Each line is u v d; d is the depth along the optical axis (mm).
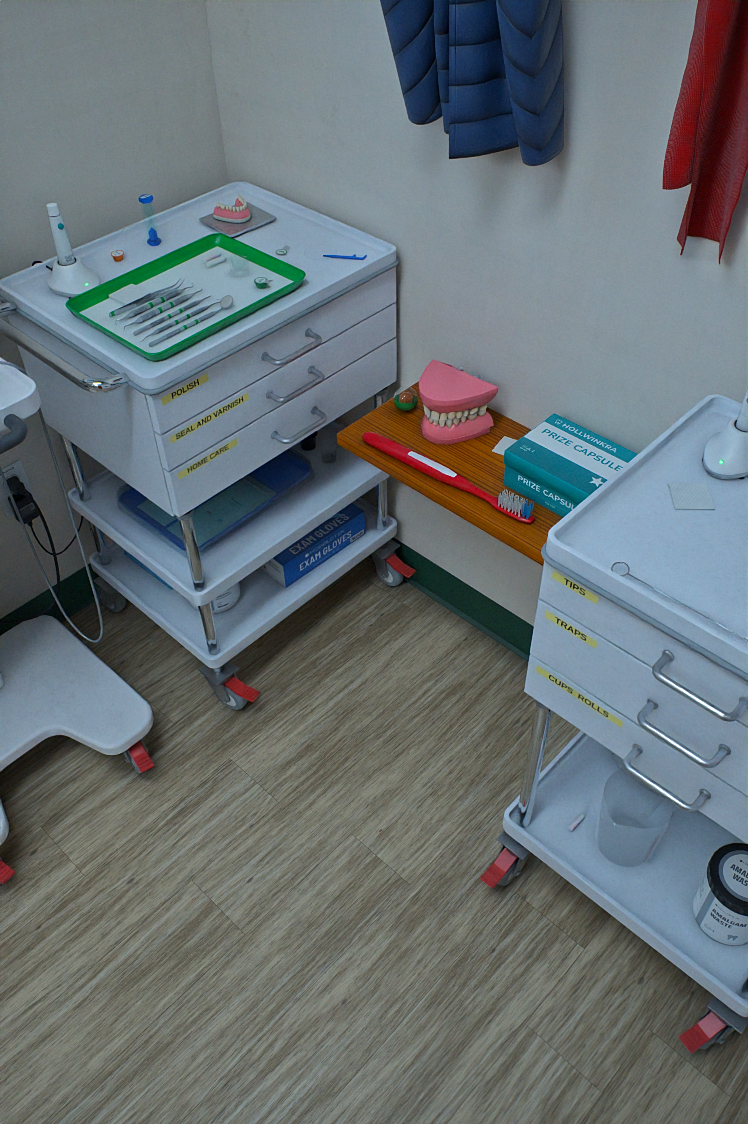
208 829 1821
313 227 1768
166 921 1694
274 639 2155
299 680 2071
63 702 1867
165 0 1658
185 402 1484
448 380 1653
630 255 1375
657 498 1216
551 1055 1527
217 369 1500
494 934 1668
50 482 1994
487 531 1554
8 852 1793
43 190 1664
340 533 2078
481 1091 1491
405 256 1703
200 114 1824
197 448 1555
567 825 1628
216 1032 1560
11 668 1930
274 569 2027
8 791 1887
